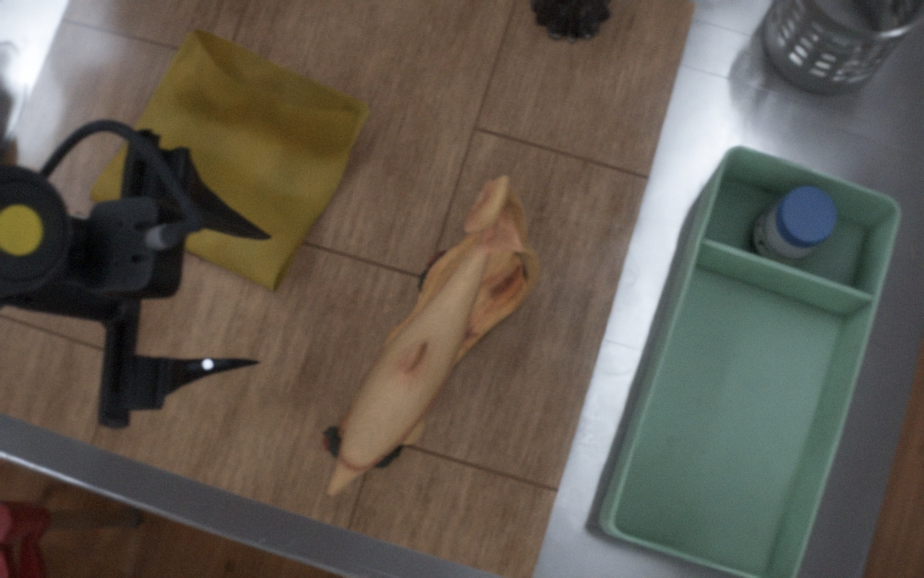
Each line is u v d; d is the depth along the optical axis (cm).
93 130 57.8
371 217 85.0
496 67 86.7
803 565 80.1
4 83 87.7
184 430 82.7
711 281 83.3
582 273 83.9
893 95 85.8
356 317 83.8
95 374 83.5
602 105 86.0
